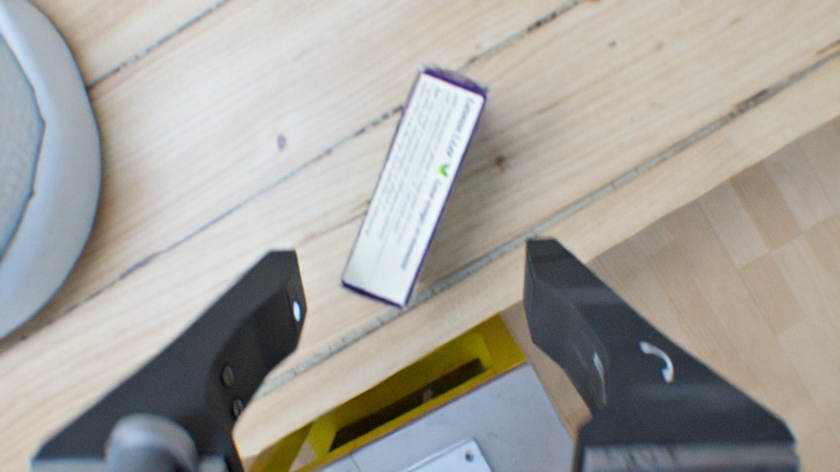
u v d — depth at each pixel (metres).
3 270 0.247
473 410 0.575
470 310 0.288
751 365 1.038
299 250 0.288
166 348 0.150
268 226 0.287
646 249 1.028
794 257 1.023
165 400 0.135
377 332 0.290
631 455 0.117
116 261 0.291
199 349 0.149
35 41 0.254
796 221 1.018
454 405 0.575
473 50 0.279
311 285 0.289
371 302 0.289
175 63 0.283
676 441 0.118
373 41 0.280
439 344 0.289
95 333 0.294
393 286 0.214
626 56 0.277
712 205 1.020
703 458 0.115
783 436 0.117
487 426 0.575
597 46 0.277
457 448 0.569
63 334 0.294
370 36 0.280
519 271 0.286
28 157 0.242
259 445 0.295
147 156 0.287
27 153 0.242
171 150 0.286
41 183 0.247
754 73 0.276
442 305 0.288
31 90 0.248
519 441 0.576
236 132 0.285
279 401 0.294
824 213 1.016
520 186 0.283
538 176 0.282
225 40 0.282
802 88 0.276
